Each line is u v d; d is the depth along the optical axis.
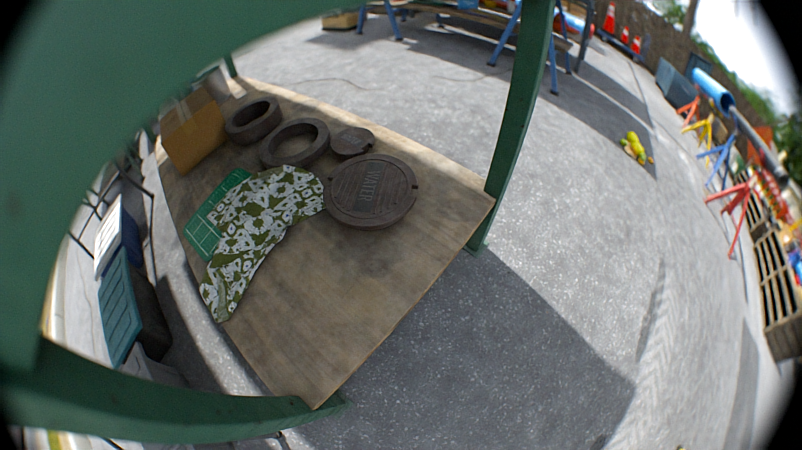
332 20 1.886
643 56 2.531
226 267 0.464
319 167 0.608
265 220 0.515
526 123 0.368
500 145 0.429
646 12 1.464
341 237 0.505
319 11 0.062
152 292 0.670
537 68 0.276
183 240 0.528
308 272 0.471
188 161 0.646
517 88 0.325
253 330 0.414
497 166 0.469
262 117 0.654
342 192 0.508
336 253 0.488
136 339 0.436
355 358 0.389
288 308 0.436
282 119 0.741
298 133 0.683
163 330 0.570
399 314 0.423
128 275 0.516
